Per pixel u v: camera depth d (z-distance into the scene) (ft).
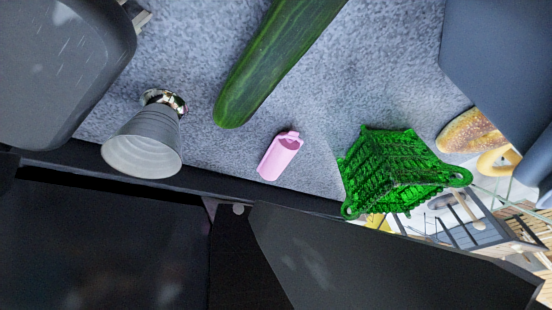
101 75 0.404
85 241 0.655
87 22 0.335
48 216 0.643
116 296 0.619
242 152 0.898
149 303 0.648
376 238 0.178
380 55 0.616
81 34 0.346
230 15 0.499
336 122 0.814
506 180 8.506
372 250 0.177
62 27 0.336
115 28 0.360
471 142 0.904
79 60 0.378
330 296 0.193
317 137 0.871
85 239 0.657
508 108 0.431
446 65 0.599
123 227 0.729
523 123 0.405
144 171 0.605
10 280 0.534
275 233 0.259
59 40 0.350
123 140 0.573
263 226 0.279
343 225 0.201
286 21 0.413
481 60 0.469
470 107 0.823
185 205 0.894
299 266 0.224
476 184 8.516
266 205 0.287
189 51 0.554
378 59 0.626
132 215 0.766
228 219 0.927
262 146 0.880
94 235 0.675
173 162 0.618
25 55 0.362
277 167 0.839
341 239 0.199
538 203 0.385
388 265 0.167
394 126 0.866
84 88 0.420
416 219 11.277
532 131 0.390
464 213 11.302
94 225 0.690
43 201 0.658
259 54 0.461
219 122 0.620
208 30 0.519
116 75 0.418
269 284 0.852
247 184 1.082
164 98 0.627
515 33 0.361
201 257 0.805
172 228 0.812
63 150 0.726
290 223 0.247
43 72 0.388
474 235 12.189
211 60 0.578
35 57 0.366
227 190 0.993
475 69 0.495
